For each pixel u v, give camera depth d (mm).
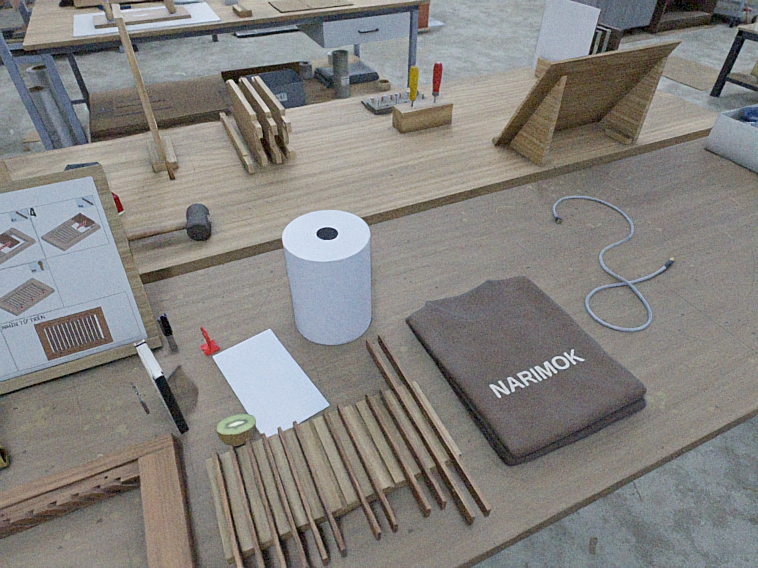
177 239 1177
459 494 670
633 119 1515
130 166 1453
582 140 1565
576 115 1557
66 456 755
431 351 859
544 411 768
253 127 1343
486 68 4426
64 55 4787
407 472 692
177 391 845
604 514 1452
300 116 1720
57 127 2823
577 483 718
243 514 667
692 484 1519
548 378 820
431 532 668
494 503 697
